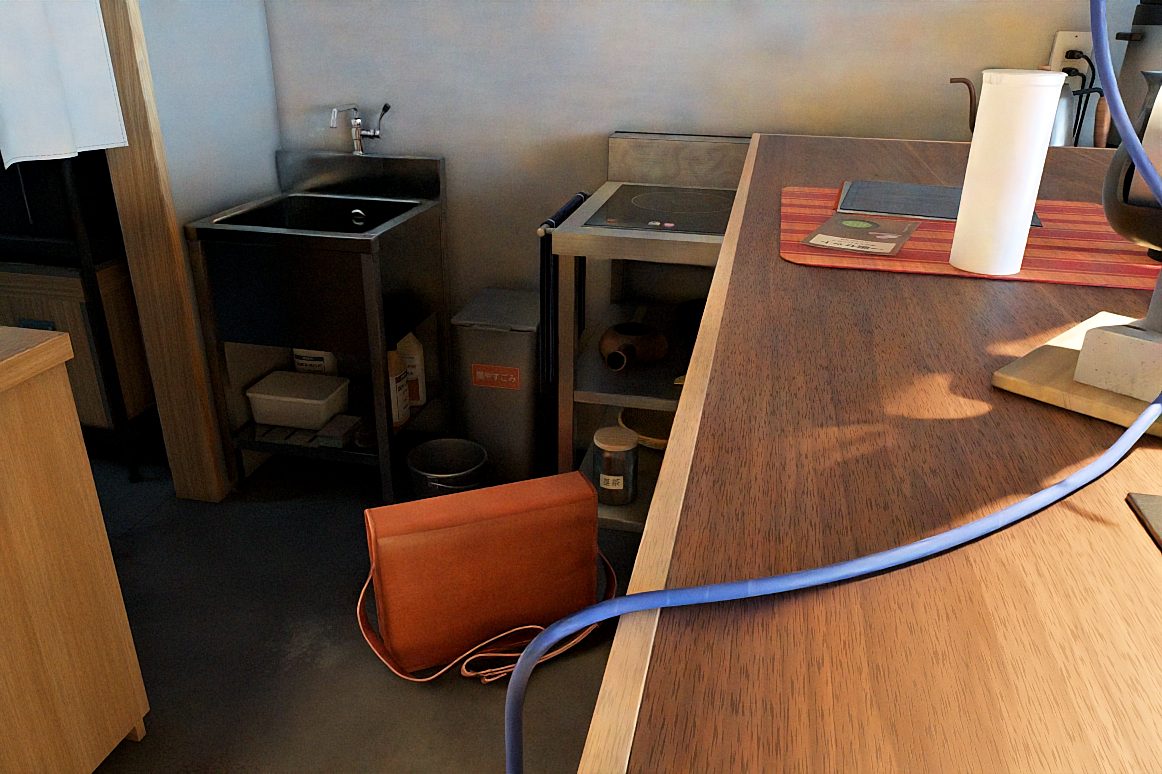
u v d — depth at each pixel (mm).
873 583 279
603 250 1511
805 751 215
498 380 2044
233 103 2004
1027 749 216
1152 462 358
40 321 2051
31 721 1159
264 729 1441
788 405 405
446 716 1474
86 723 1261
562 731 1447
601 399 1642
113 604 1292
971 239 610
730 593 266
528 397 2052
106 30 1675
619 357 1742
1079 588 278
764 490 332
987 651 250
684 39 1915
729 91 1937
